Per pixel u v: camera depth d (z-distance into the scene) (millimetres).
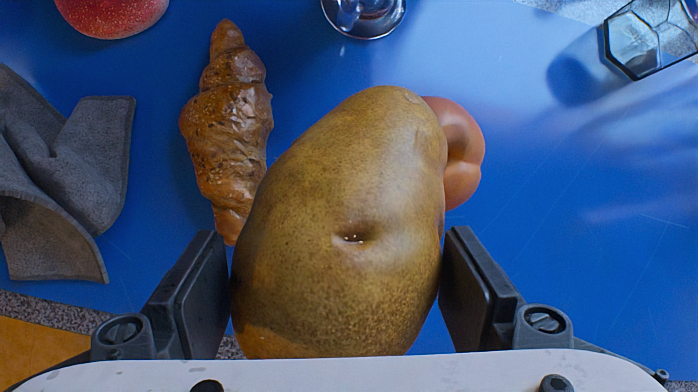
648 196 324
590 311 308
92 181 244
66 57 278
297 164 115
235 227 256
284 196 110
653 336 313
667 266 321
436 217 118
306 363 52
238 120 244
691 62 345
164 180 279
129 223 274
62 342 1032
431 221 115
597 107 326
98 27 264
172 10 291
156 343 81
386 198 108
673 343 315
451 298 116
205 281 101
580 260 311
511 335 85
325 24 304
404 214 108
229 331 275
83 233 239
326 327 98
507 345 83
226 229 255
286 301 99
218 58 254
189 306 89
